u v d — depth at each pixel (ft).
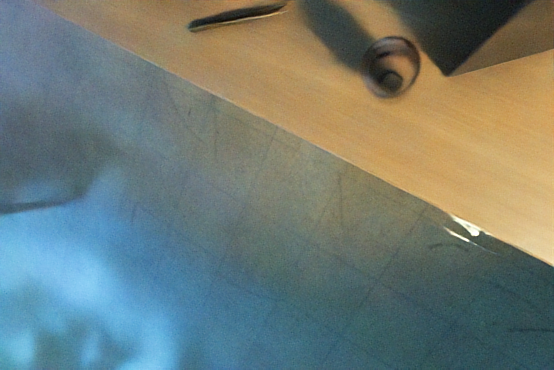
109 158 4.738
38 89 4.942
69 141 4.958
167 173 4.414
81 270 5.580
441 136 0.925
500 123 0.866
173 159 4.324
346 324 3.966
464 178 0.928
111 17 1.232
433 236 3.363
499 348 3.381
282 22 1.010
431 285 3.486
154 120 4.291
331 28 0.963
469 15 0.836
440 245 3.358
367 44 0.938
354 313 3.892
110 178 4.823
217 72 1.127
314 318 4.109
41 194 5.496
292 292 4.136
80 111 4.733
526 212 0.892
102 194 4.962
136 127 4.426
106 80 4.427
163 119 4.235
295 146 3.676
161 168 4.432
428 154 0.948
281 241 4.022
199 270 4.608
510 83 0.838
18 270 6.289
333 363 4.165
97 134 4.715
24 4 4.648
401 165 0.982
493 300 3.294
